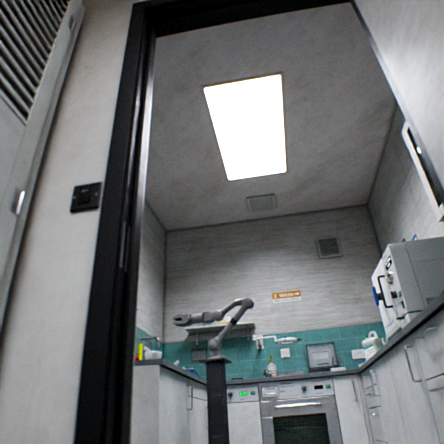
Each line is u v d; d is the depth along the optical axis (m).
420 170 1.925
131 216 1.017
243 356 3.635
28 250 0.968
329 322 3.653
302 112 2.950
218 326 3.642
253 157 3.394
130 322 0.878
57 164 1.113
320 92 2.776
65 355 0.802
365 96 2.824
